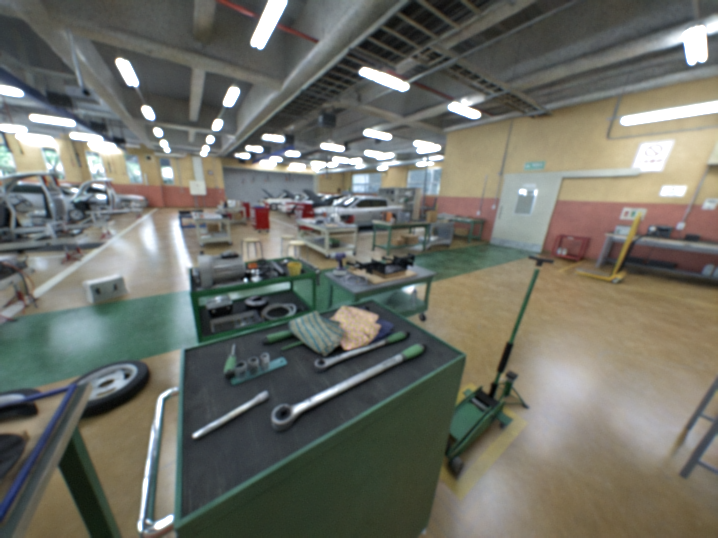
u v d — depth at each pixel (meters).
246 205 11.449
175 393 0.642
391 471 0.648
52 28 3.731
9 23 5.276
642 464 1.357
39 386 1.712
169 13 4.235
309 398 0.553
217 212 6.640
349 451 0.510
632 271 5.282
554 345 2.442
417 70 6.535
